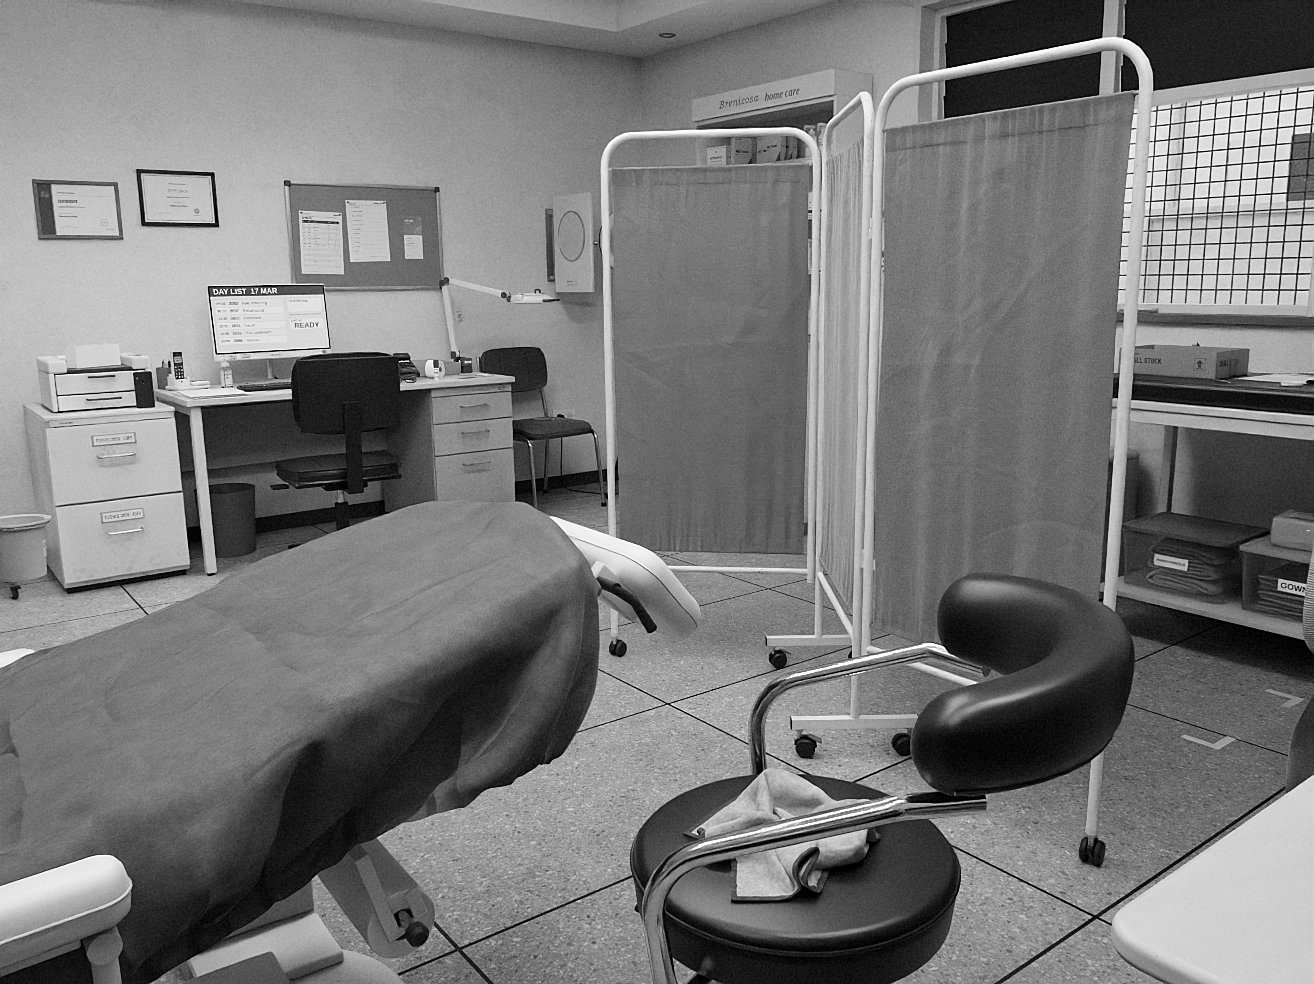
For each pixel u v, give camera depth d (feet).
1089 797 6.972
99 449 13.479
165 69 15.124
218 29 15.470
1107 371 6.510
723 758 8.746
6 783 4.022
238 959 5.751
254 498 15.622
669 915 3.918
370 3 15.823
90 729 4.200
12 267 14.346
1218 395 10.198
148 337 15.526
